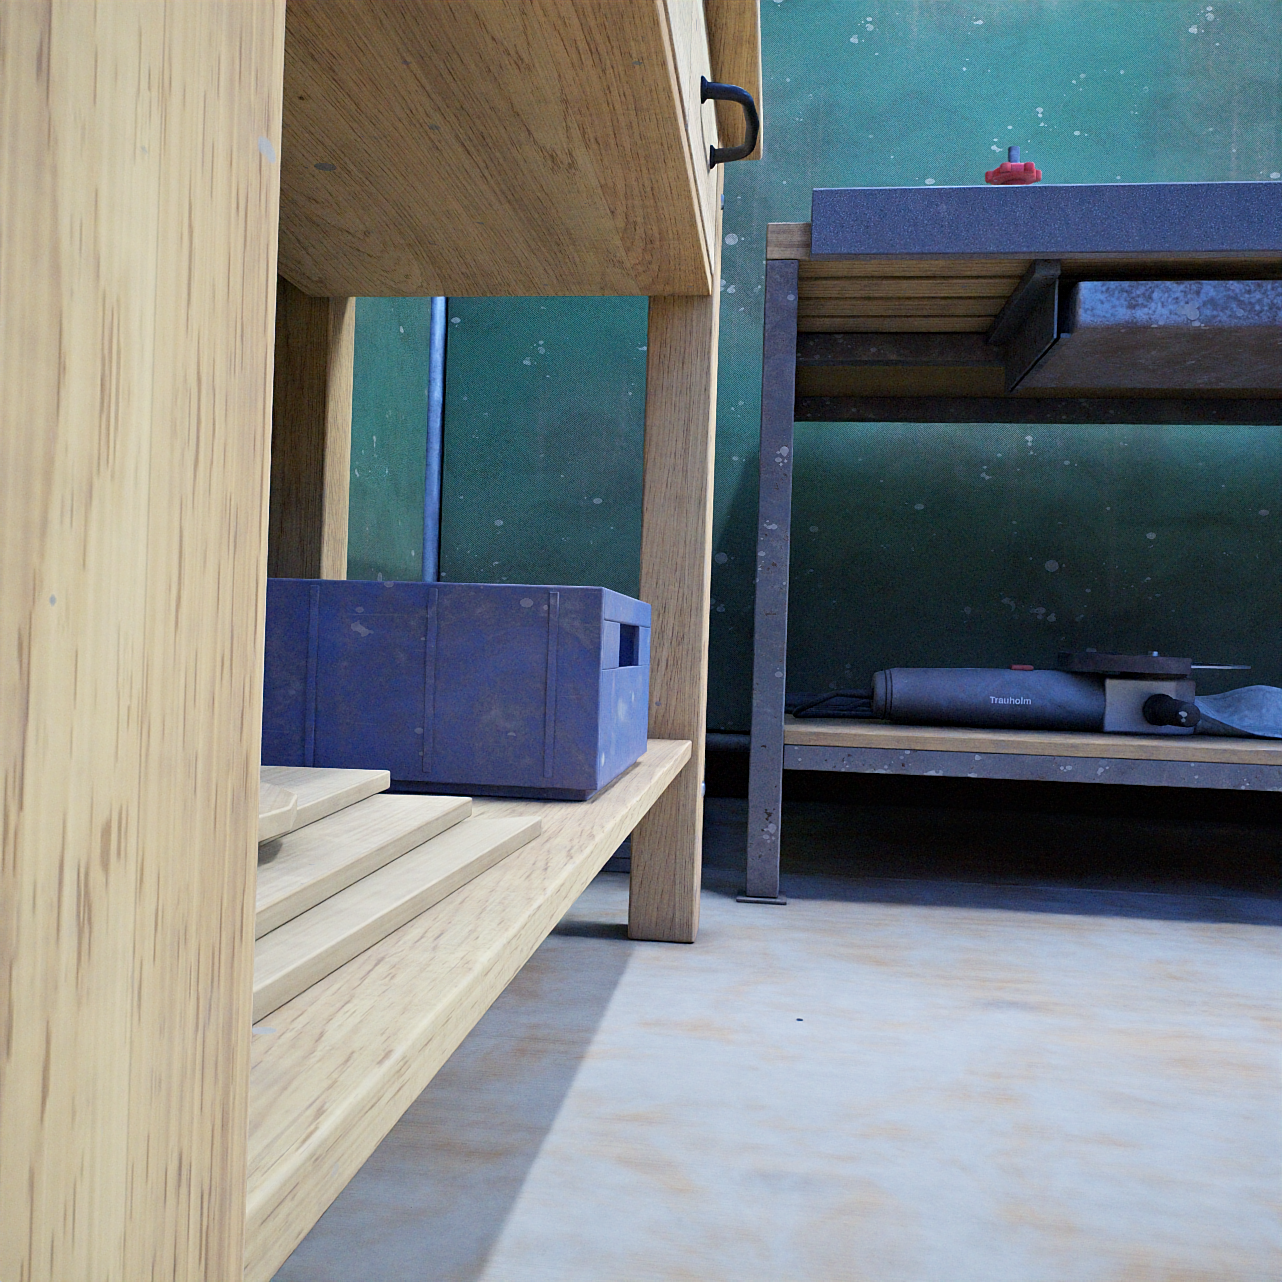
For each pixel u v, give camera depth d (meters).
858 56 2.190
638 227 0.977
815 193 1.333
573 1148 0.682
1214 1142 0.721
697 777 1.160
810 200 2.202
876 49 2.186
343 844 0.420
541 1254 0.563
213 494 0.148
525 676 0.682
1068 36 2.147
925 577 2.173
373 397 1.966
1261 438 2.101
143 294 0.130
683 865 1.161
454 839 0.490
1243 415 2.002
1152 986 1.063
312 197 0.934
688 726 1.161
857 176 2.191
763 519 1.367
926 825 2.021
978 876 1.567
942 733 1.388
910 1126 0.730
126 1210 0.133
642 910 1.166
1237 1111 0.772
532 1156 0.670
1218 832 2.051
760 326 2.211
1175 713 1.378
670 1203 0.619
